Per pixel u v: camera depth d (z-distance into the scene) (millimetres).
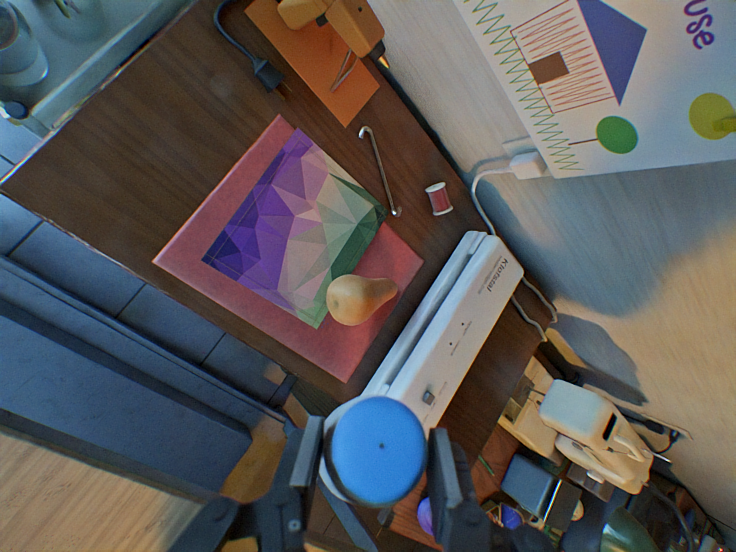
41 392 860
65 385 882
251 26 417
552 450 989
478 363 682
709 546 1648
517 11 290
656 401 957
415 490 855
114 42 465
